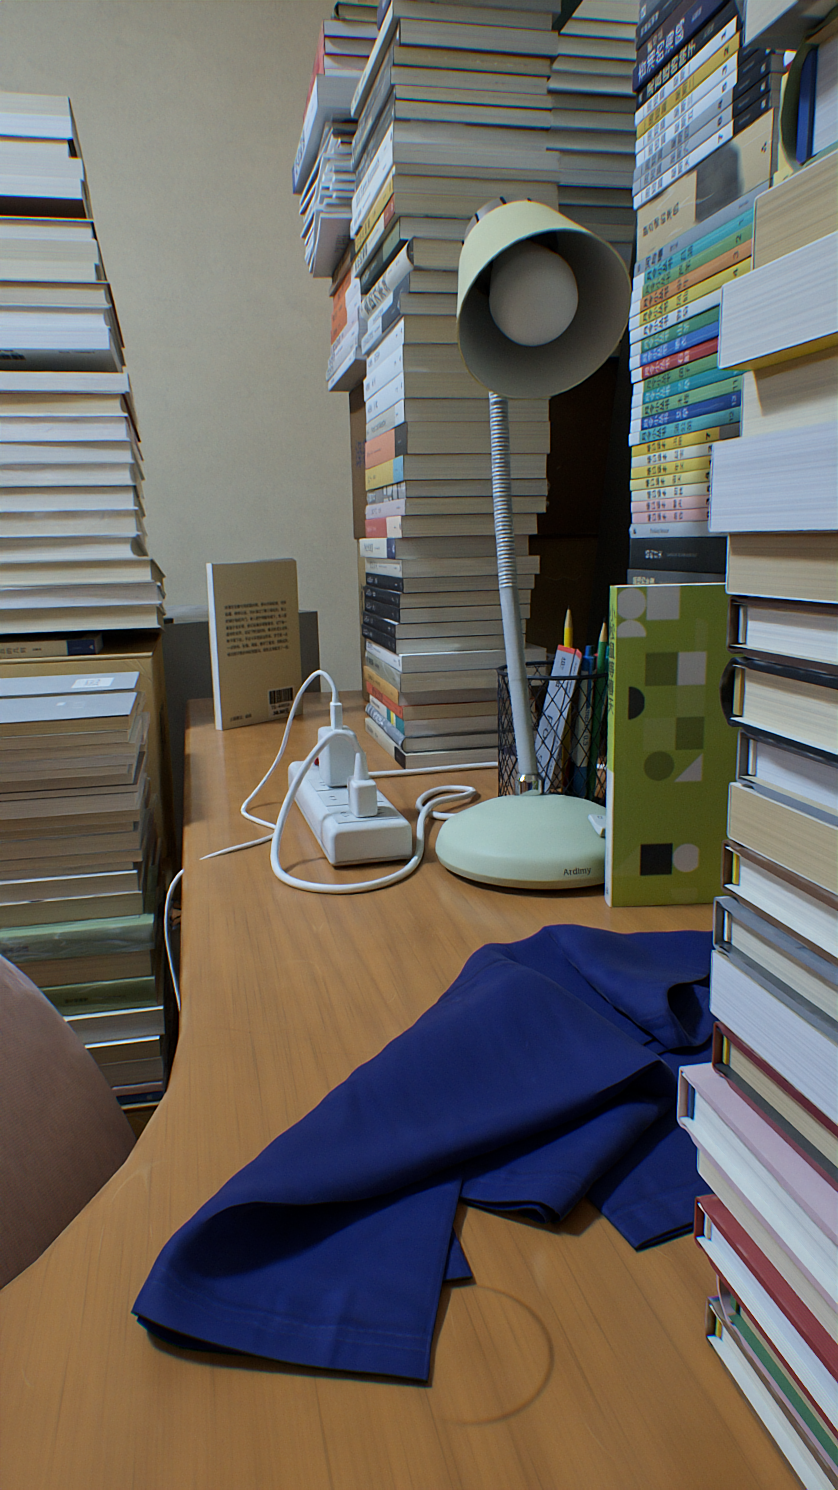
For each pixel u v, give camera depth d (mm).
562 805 703
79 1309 311
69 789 827
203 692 1846
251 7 2449
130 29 2404
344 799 787
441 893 667
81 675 1075
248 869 725
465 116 881
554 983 465
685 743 616
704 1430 264
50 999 820
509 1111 385
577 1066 409
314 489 2704
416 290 898
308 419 2665
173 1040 943
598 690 817
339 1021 493
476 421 950
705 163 747
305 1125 377
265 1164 352
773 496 225
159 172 2476
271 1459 258
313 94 1107
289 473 2682
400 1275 315
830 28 206
